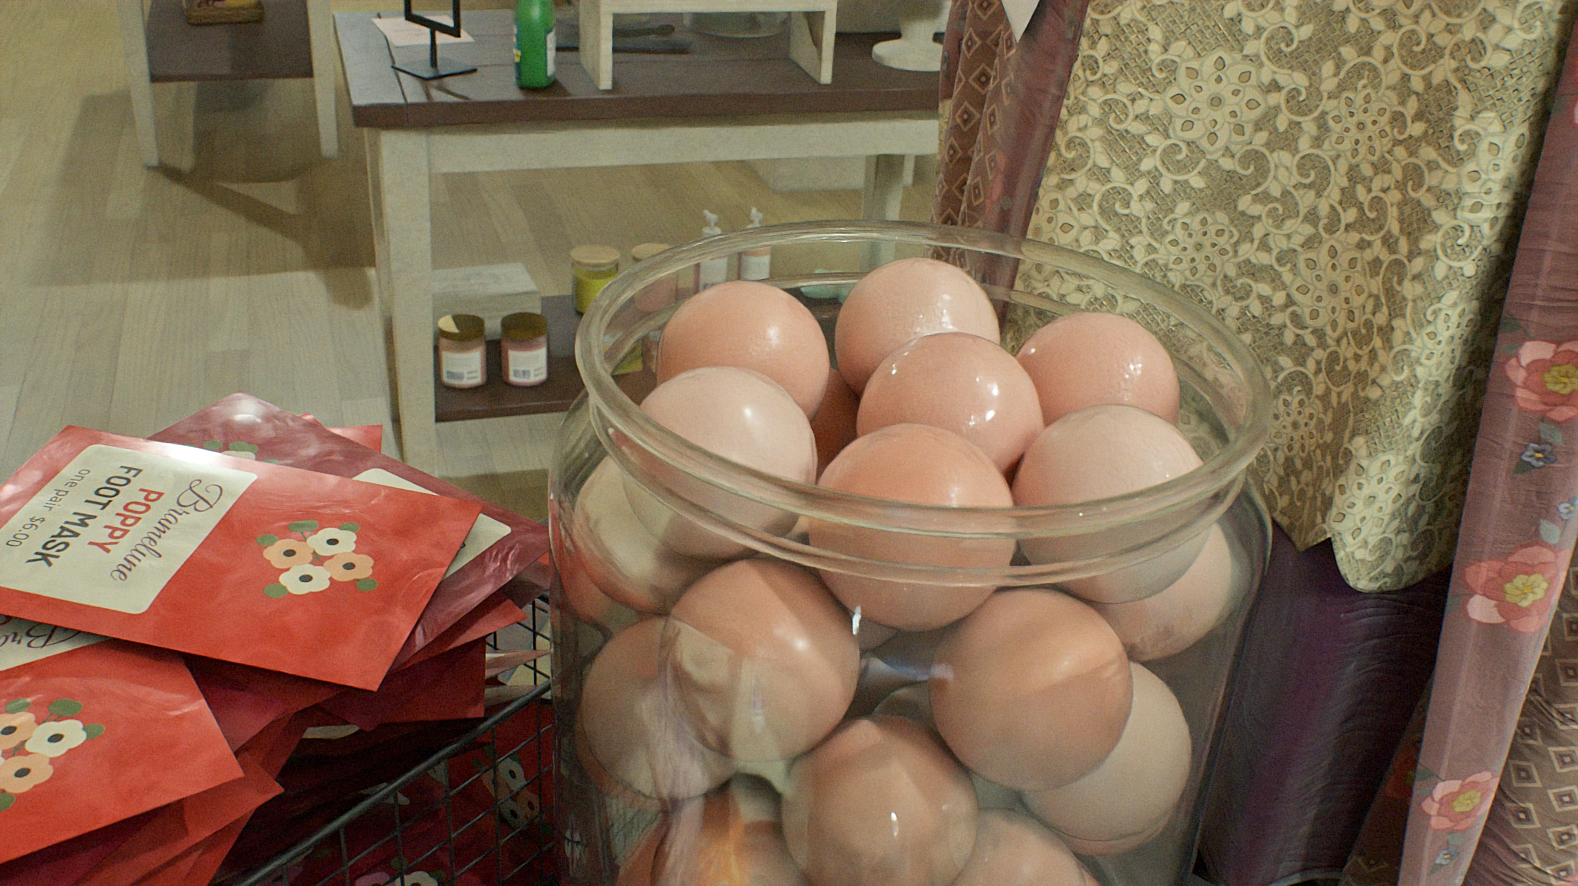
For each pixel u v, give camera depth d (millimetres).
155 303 3263
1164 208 681
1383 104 617
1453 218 595
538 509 2622
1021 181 723
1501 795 718
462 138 2250
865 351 620
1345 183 641
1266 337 689
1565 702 687
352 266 3503
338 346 3132
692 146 2365
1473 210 593
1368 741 758
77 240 3544
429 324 2352
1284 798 749
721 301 588
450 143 2248
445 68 2292
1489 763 685
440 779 860
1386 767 767
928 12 2463
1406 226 613
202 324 3185
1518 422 612
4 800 528
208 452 716
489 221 3806
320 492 696
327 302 3320
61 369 2968
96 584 620
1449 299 607
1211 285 690
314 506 685
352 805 689
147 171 3980
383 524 679
